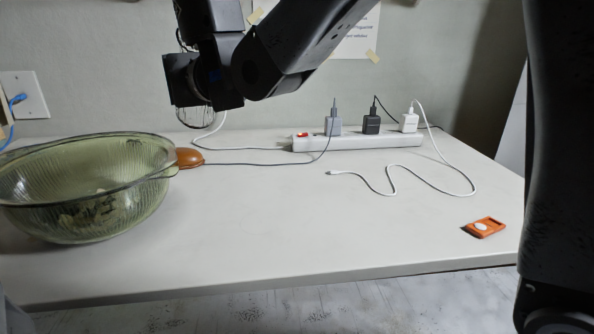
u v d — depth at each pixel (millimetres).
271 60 279
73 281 385
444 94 969
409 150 780
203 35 329
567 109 165
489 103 1008
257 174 651
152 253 432
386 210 536
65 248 438
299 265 414
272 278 396
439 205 552
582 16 150
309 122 942
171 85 423
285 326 334
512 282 395
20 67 763
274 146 792
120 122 858
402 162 715
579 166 170
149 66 806
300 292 376
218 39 321
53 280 386
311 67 298
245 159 718
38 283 381
